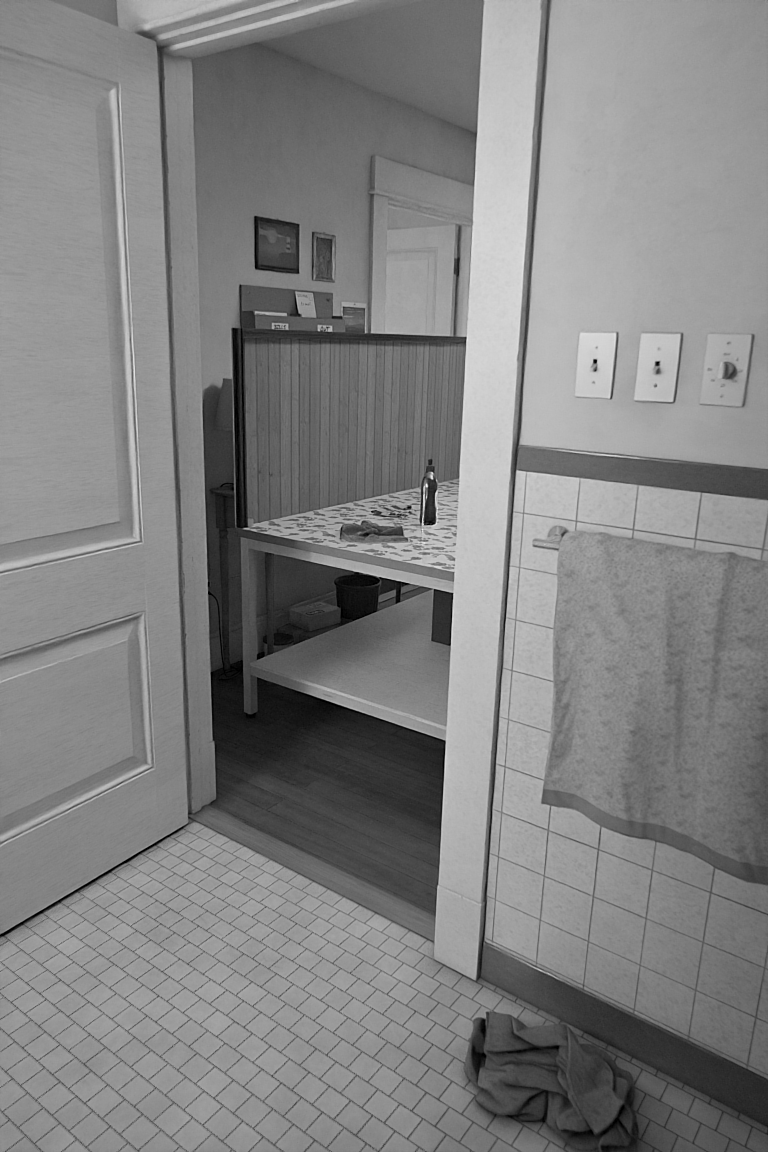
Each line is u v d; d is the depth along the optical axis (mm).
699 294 1351
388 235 5052
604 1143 1461
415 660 3178
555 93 1423
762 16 1224
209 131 3127
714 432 1380
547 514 1581
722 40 1260
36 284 1787
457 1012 1810
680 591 1348
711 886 1535
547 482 1567
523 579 1639
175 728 2356
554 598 1607
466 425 1630
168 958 1946
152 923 2060
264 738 3030
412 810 2587
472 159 4550
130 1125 1532
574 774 1544
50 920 2062
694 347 1372
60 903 2124
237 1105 1577
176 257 2119
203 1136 1514
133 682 2210
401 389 3674
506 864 1804
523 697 1694
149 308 2035
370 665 3118
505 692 1717
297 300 3627
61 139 1777
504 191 1489
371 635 3437
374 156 3868
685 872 1560
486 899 1867
